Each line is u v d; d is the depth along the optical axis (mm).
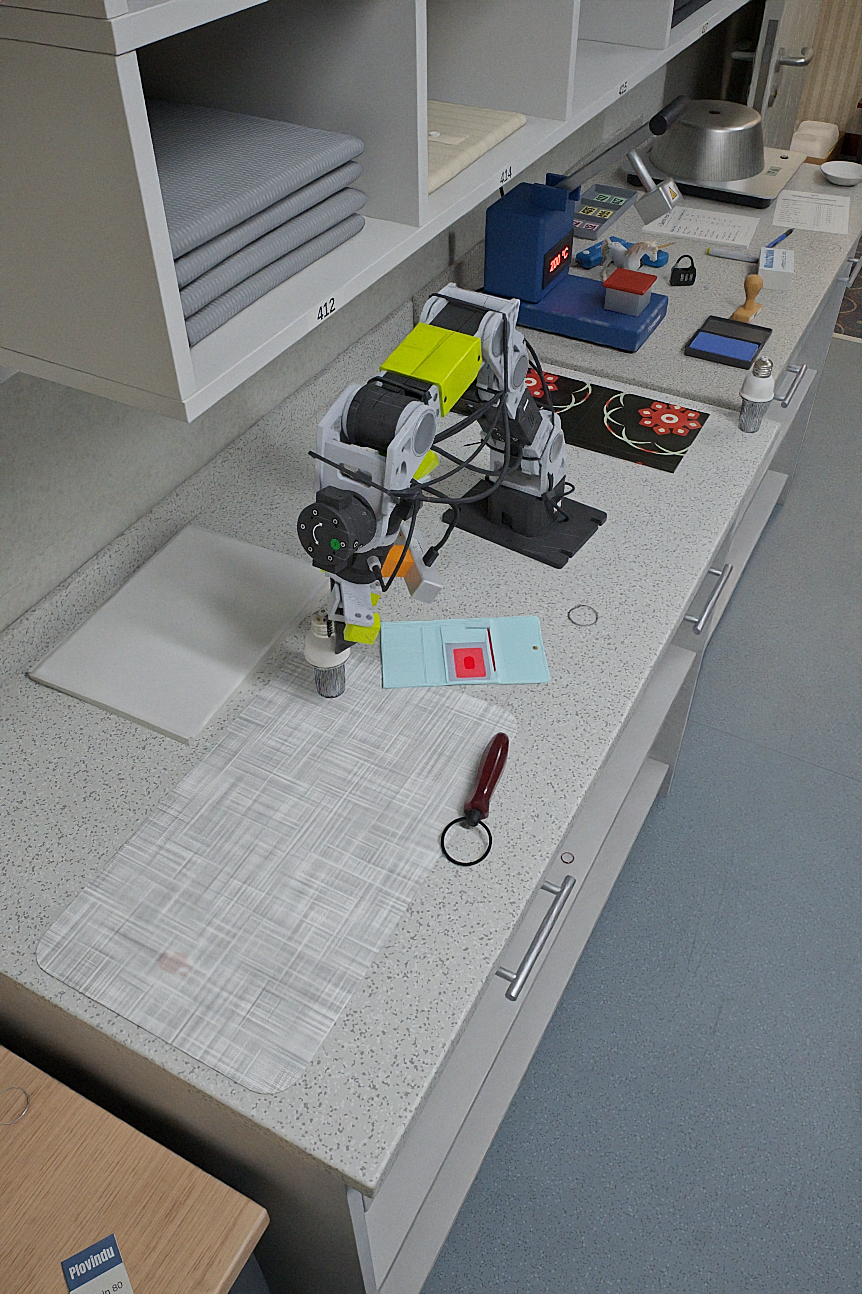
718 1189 1586
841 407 3263
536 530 1298
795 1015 1793
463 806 1008
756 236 2019
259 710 1101
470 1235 1540
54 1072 1062
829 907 1949
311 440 1485
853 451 3080
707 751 2230
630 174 2198
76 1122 925
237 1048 831
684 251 1965
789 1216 1557
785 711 2315
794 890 1977
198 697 1100
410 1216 1178
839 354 3515
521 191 1680
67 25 516
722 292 1837
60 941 901
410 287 1706
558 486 1292
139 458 1236
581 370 1652
